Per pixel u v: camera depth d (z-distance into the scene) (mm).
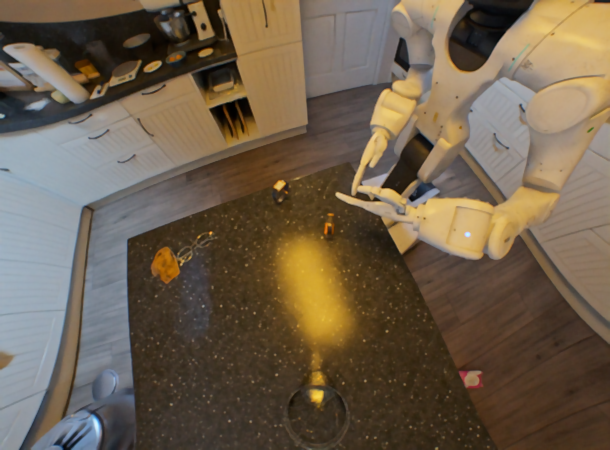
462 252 303
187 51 1140
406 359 452
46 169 1224
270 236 602
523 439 958
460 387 414
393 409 408
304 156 1891
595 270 1022
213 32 1156
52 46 1112
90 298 1412
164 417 411
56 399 1093
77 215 1543
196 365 464
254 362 466
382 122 499
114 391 1137
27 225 1178
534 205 390
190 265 575
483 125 1434
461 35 384
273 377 451
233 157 1932
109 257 1558
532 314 1221
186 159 1695
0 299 995
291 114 1699
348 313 506
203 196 1763
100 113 1091
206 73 1580
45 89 1062
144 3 914
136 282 557
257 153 1936
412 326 483
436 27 404
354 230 598
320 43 1738
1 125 962
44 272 1183
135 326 504
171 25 1004
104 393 1127
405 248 1111
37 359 1036
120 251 1578
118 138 1276
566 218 1078
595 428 978
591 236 995
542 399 1022
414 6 418
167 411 417
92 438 823
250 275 557
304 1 1390
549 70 289
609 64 257
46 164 1197
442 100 513
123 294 1423
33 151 1109
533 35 289
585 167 939
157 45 1280
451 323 1253
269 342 485
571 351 1112
